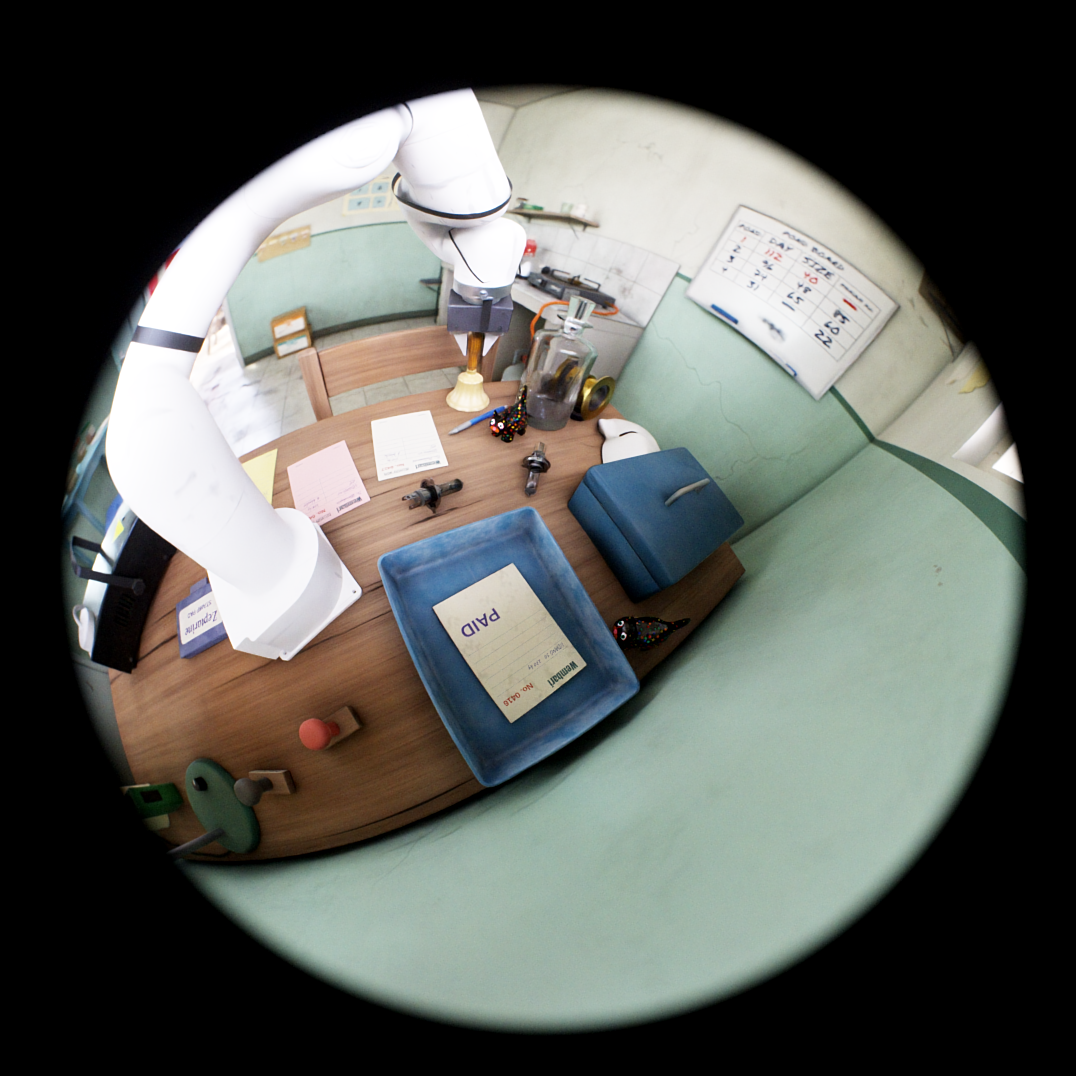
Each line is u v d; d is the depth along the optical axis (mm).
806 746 79
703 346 867
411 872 108
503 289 235
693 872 54
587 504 366
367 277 1384
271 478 287
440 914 62
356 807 170
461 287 222
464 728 241
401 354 394
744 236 379
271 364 1338
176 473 53
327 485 313
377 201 663
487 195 91
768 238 314
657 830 93
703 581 427
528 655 289
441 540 286
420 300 1942
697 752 141
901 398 290
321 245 787
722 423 987
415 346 396
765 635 224
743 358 758
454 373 1716
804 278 338
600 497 339
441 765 222
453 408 444
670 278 760
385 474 347
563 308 802
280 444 315
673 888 51
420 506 320
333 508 303
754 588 384
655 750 175
